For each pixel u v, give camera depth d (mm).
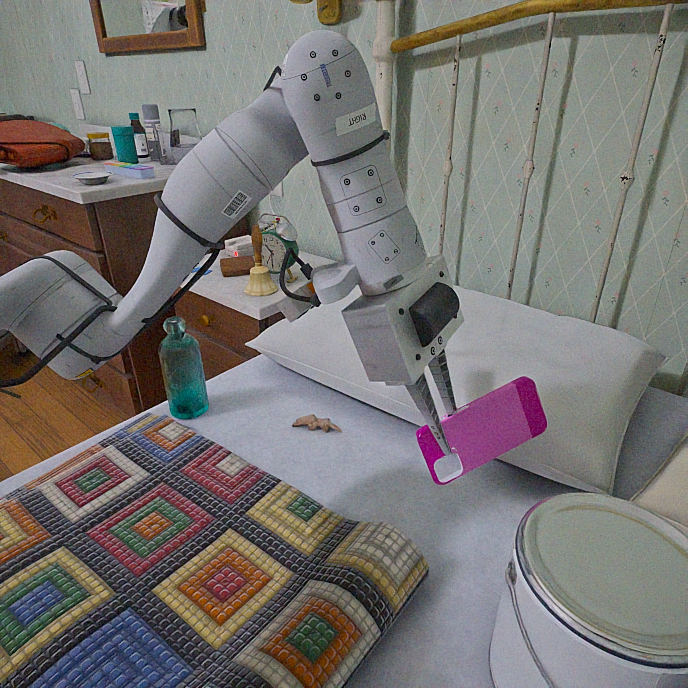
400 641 497
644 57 825
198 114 1625
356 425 804
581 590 371
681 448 639
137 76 1770
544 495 669
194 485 656
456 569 569
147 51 1682
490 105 1013
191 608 506
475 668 474
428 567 541
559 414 649
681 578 380
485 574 563
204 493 643
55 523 602
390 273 451
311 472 709
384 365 468
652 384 1001
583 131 921
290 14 1252
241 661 442
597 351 764
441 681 464
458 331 811
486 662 479
